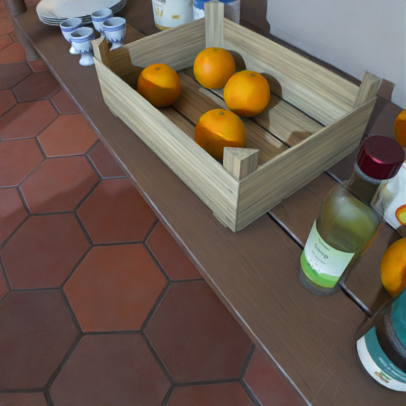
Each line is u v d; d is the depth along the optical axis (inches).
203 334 20.29
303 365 13.46
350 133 18.78
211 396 18.09
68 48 31.13
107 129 23.13
